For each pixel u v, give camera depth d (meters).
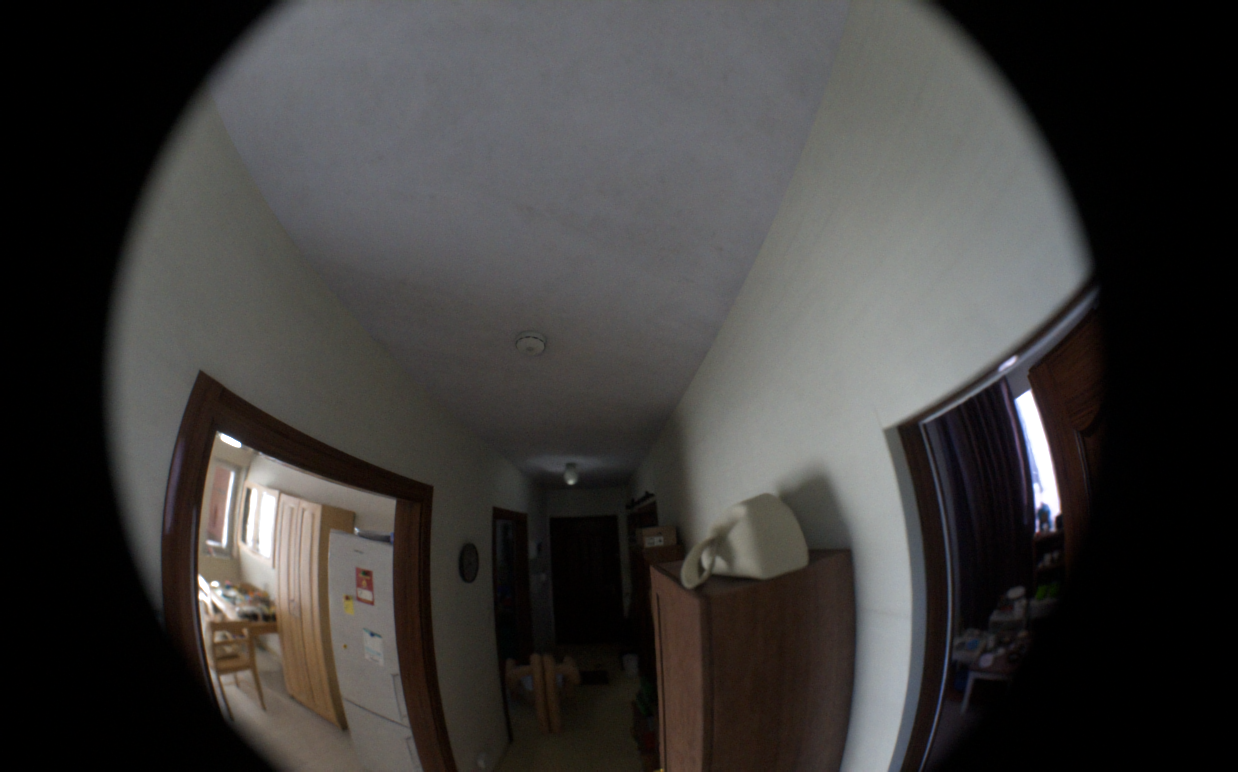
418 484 1.130
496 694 1.262
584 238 0.655
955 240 0.163
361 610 0.940
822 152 0.360
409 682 0.692
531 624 2.493
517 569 2.750
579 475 3.475
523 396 1.413
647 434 2.099
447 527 1.342
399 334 0.893
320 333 0.611
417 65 0.232
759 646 0.308
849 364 0.421
